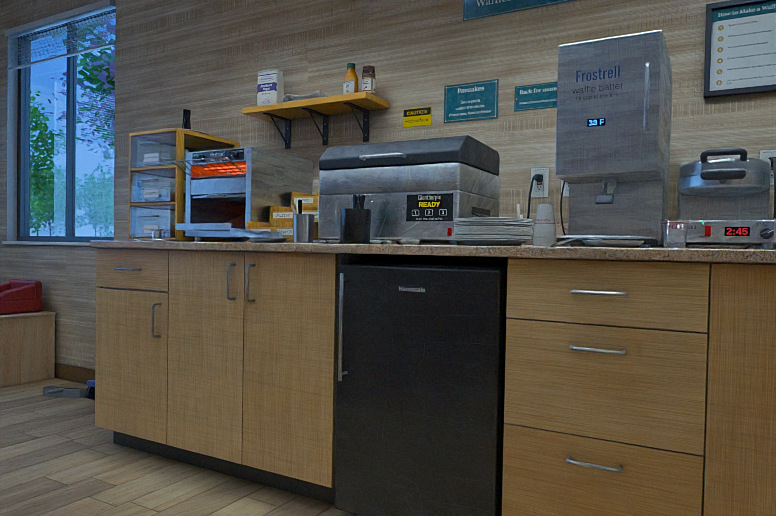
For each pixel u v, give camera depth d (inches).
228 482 87.53
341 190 82.71
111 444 103.21
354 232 74.74
